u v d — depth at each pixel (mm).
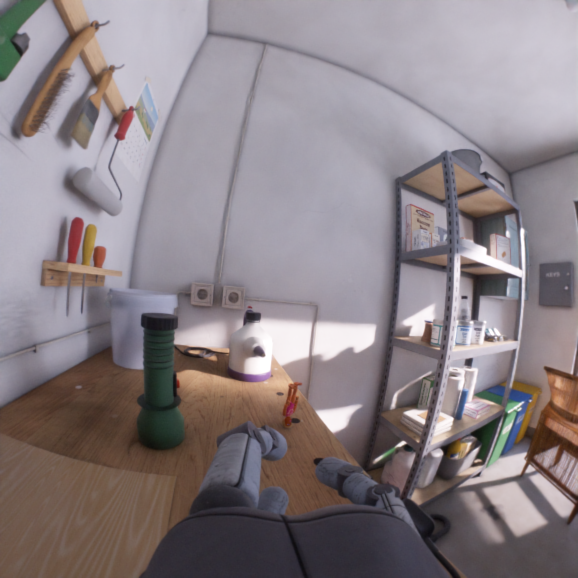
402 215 1129
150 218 789
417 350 893
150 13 325
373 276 1065
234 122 881
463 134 1371
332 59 1006
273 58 933
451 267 768
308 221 974
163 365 266
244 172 896
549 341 1222
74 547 67
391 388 1101
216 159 862
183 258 828
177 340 817
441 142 1277
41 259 293
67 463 152
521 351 1467
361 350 1044
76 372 379
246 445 78
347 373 1023
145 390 259
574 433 534
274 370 664
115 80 356
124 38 298
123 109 423
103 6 177
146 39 384
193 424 326
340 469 117
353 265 1034
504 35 483
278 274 934
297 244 959
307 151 978
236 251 887
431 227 1121
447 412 953
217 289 865
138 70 431
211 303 828
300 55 979
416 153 1188
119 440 234
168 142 801
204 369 592
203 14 647
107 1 176
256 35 862
